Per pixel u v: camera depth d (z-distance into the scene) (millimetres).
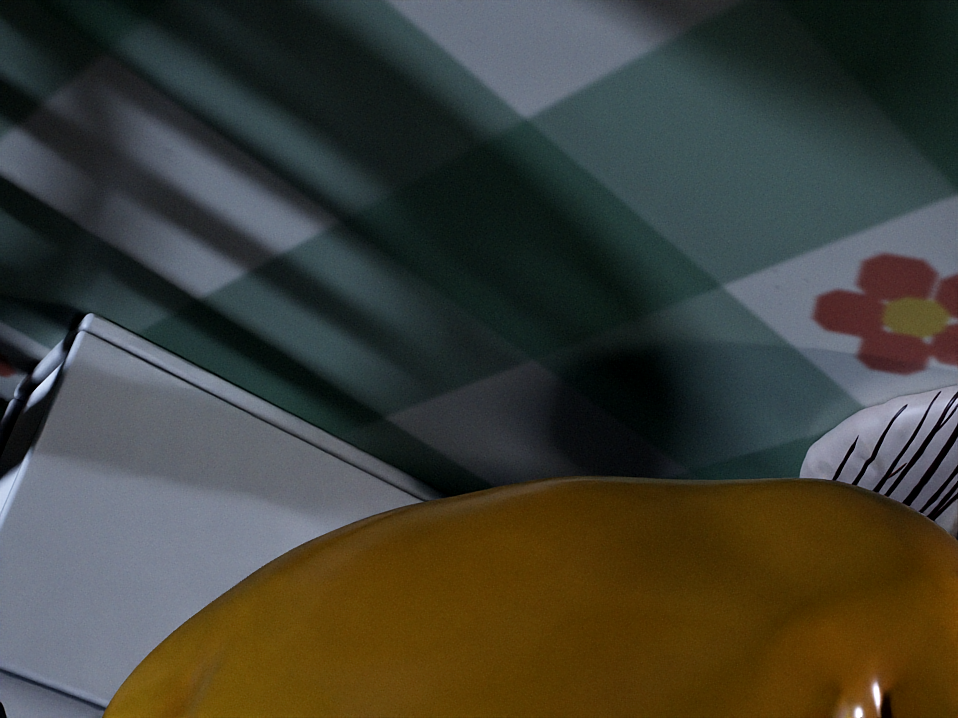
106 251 360
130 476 380
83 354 380
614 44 269
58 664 356
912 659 77
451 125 297
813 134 280
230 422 401
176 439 390
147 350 391
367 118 299
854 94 269
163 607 376
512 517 79
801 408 366
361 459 425
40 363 410
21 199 347
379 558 77
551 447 406
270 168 319
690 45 266
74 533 367
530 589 74
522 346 364
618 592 74
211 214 338
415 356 377
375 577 76
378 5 271
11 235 361
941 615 78
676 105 280
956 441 344
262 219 336
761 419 374
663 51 268
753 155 288
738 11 257
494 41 274
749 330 340
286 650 74
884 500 83
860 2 250
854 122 276
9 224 357
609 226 316
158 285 369
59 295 382
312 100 297
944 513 365
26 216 352
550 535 77
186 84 300
